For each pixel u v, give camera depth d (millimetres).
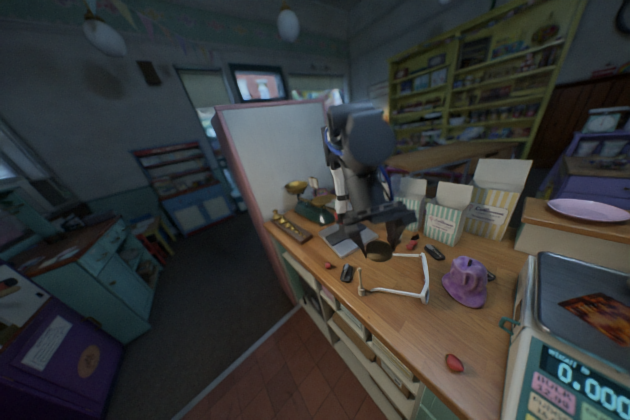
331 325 877
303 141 1074
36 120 1967
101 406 971
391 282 503
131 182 2583
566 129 2588
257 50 3247
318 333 1192
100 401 979
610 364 223
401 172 2974
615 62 2139
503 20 2372
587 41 2218
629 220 403
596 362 239
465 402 281
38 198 1680
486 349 335
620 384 221
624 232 376
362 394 892
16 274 907
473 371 311
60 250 1208
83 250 1161
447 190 584
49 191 1816
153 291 1710
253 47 3213
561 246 451
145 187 2697
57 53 1954
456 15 2980
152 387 1078
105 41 1360
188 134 2890
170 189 2695
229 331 1315
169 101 2646
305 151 1102
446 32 2874
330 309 890
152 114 2559
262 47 3312
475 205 583
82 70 2085
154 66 2460
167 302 1683
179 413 947
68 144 2144
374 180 245
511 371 274
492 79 2750
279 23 1643
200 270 2041
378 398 797
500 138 2972
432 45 3184
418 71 3473
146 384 1098
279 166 1004
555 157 2770
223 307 1519
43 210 1717
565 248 447
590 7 2122
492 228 570
